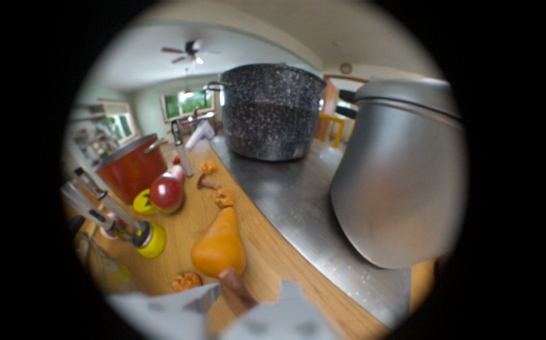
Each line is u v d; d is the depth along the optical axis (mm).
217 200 175
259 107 205
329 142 3493
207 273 65
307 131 263
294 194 223
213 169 261
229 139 302
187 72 1747
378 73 655
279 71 148
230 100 218
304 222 170
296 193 226
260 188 233
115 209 63
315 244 135
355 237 103
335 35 450
